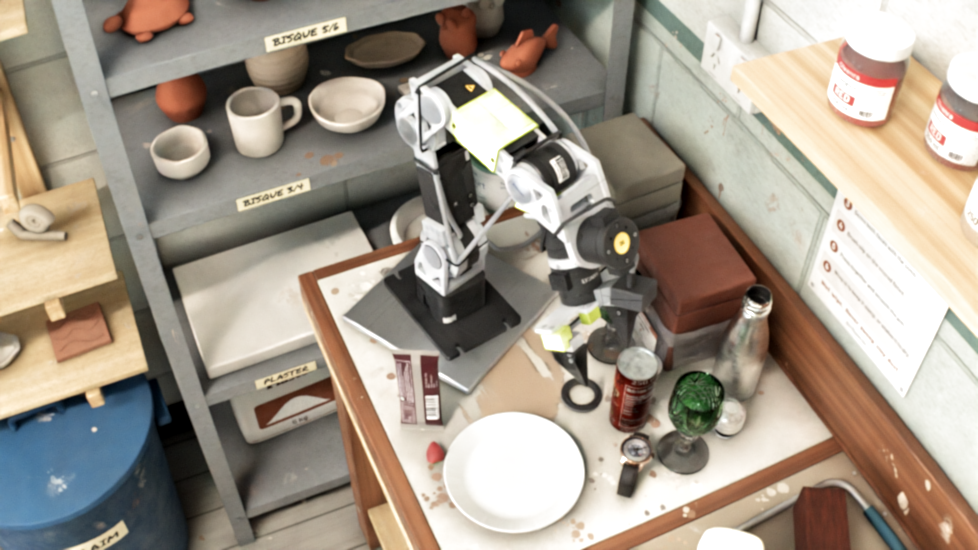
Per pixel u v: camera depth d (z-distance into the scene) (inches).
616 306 48.85
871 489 50.41
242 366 67.81
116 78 48.00
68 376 63.89
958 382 43.50
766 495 50.35
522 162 44.32
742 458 51.91
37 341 65.89
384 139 59.67
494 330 56.85
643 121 63.95
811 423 53.33
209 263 73.10
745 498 50.27
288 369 68.16
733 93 51.69
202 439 69.17
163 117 61.43
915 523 48.01
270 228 76.74
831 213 48.88
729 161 56.61
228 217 74.25
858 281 48.41
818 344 52.06
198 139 57.72
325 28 51.26
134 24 49.47
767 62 39.57
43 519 61.73
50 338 65.61
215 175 57.64
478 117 45.68
